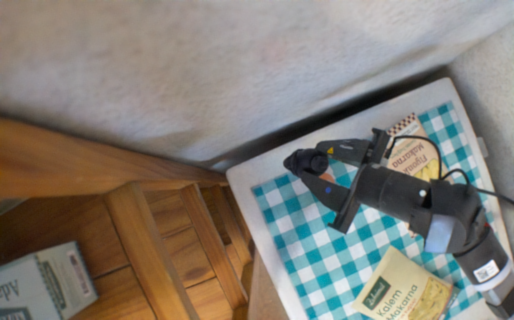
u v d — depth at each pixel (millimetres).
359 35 280
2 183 130
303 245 635
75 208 289
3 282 214
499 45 535
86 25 116
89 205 289
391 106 646
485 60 598
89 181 218
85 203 290
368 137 642
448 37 424
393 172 397
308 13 198
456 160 641
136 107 232
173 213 588
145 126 286
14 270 215
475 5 299
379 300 605
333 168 640
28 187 158
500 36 520
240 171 641
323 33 244
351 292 631
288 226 636
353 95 641
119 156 283
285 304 635
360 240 635
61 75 141
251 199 639
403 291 589
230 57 221
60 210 289
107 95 189
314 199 638
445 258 633
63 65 134
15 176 133
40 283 215
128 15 124
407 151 596
